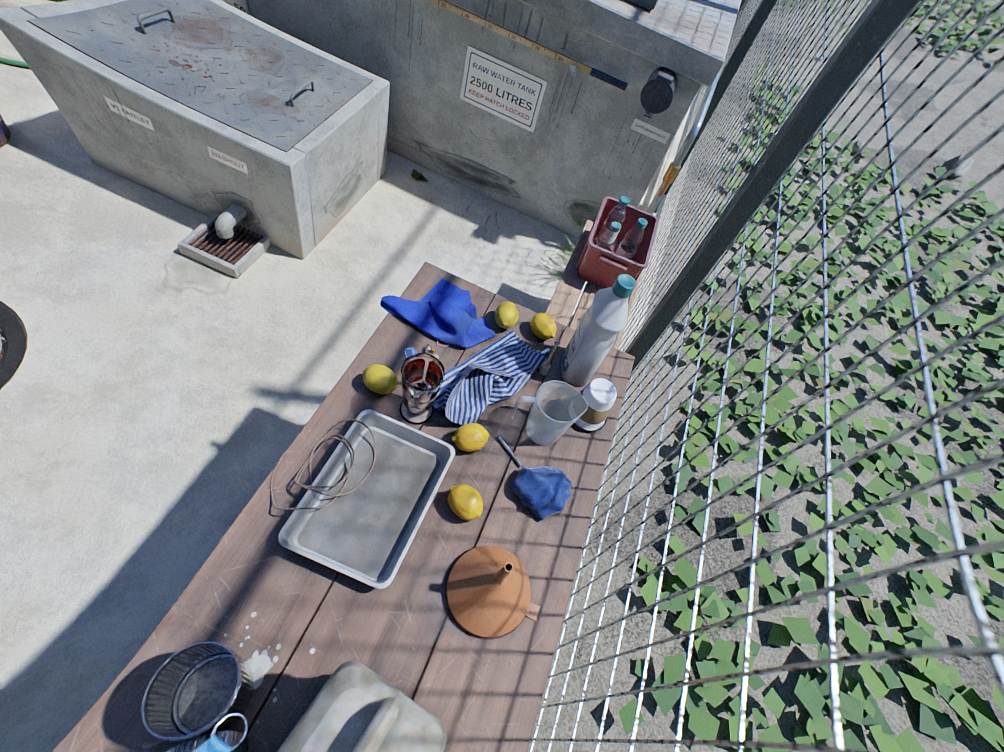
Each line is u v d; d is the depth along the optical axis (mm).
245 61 2053
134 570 1447
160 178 2092
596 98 2157
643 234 1992
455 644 809
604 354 1045
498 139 2433
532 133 2357
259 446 1711
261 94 1971
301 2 2282
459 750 739
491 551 867
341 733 549
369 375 973
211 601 763
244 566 797
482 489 955
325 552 831
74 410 1635
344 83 2137
